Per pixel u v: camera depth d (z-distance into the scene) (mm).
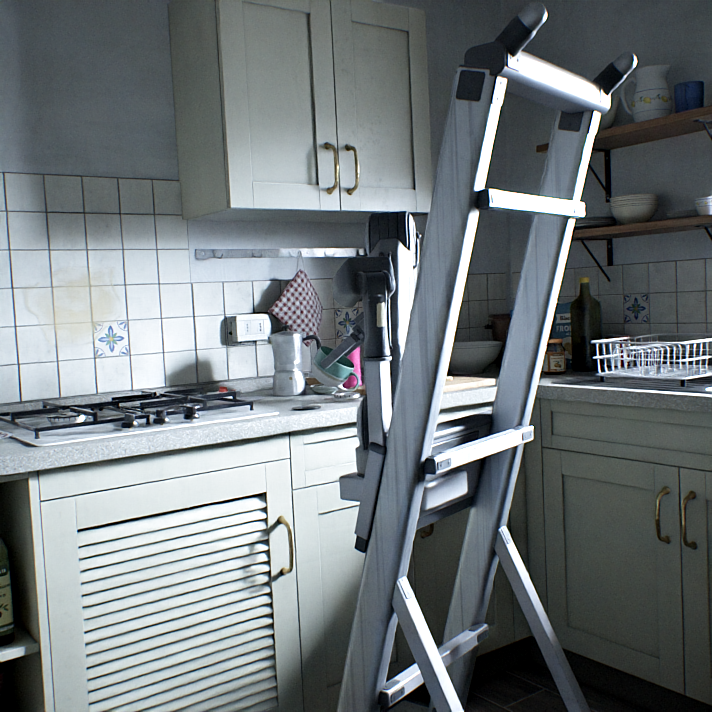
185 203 2508
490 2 3255
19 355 2275
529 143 3233
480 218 3257
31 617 1807
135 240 2453
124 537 1875
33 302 2292
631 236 2894
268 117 2361
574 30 3026
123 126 2436
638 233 2746
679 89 2527
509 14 3258
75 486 1797
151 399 2409
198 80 2379
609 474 2342
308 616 2149
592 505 2408
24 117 2277
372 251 1841
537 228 1692
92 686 1834
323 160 2461
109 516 1842
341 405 2221
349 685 1587
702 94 2519
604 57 2937
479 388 2460
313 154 2450
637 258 2891
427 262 1407
